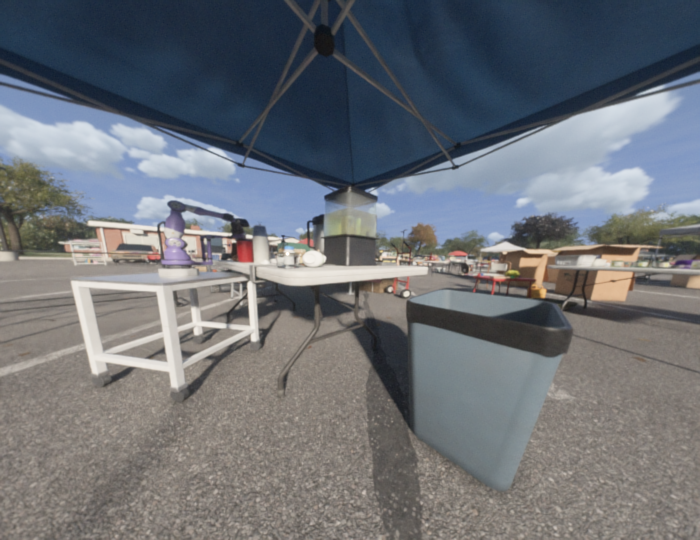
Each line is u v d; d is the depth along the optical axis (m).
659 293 3.907
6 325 1.512
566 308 2.359
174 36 1.112
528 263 4.382
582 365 1.095
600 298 3.040
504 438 0.447
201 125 1.635
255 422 0.675
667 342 1.445
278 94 1.104
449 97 1.414
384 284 3.316
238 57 1.254
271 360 1.081
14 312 1.839
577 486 0.501
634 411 0.761
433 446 0.588
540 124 1.377
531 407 0.408
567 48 1.063
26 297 2.454
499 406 0.441
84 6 0.969
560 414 0.738
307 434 0.633
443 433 0.556
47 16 0.973
